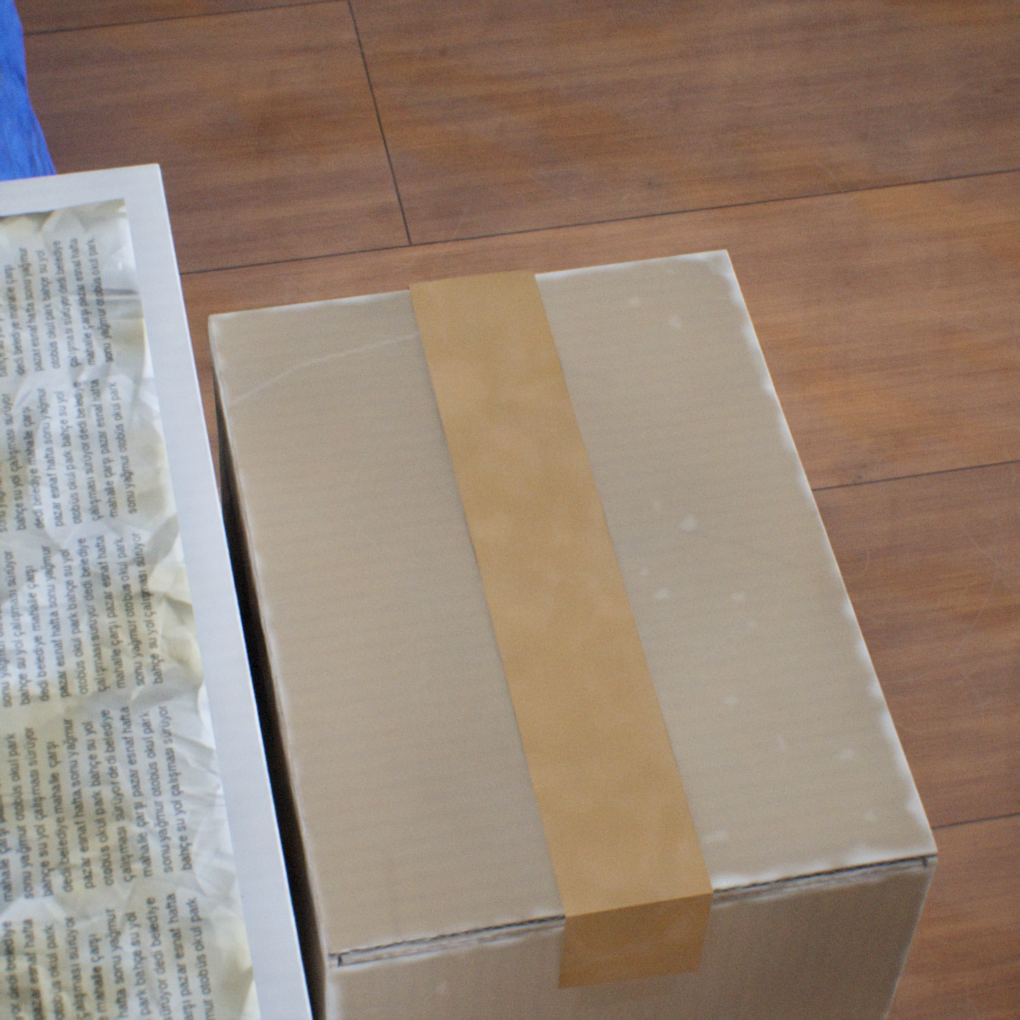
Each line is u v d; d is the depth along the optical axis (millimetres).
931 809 1182
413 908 862
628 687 917
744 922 890
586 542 955
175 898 811
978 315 1367
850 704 917
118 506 901
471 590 941
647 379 1005
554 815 884
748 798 892
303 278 1365
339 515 959
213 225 1385
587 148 1431
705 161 1428
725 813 888
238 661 868
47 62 1456
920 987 1127
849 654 930
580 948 879
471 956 869
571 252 1383
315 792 887
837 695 919
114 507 901
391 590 939
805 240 1395
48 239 979
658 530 961
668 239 1392
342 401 993
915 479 1298
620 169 1422
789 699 917
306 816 881
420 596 938
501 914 861
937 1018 1119
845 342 1352
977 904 1153
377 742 900
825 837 884
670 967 902
